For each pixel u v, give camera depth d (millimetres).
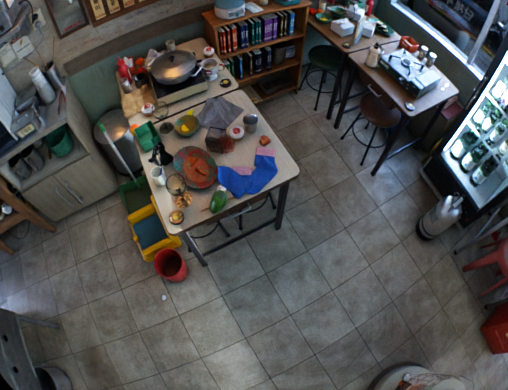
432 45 1989
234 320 1619
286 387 1400
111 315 1579
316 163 2171
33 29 1091
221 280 1744
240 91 1537
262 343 1548
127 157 1916
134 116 1454
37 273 1657
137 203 1985
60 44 1288
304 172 2132
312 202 2016
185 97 1516
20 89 1302
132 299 1648
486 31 1459
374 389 1319
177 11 1582
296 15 1935
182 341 1535
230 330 1586
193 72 1511
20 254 1713
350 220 1950
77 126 1461
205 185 1233
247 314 1639
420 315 1593
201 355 1496
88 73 1568
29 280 1618
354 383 1393
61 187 1617
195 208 1204
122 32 1492
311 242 1874
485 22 1423
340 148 2242
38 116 1302
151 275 1739
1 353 730
